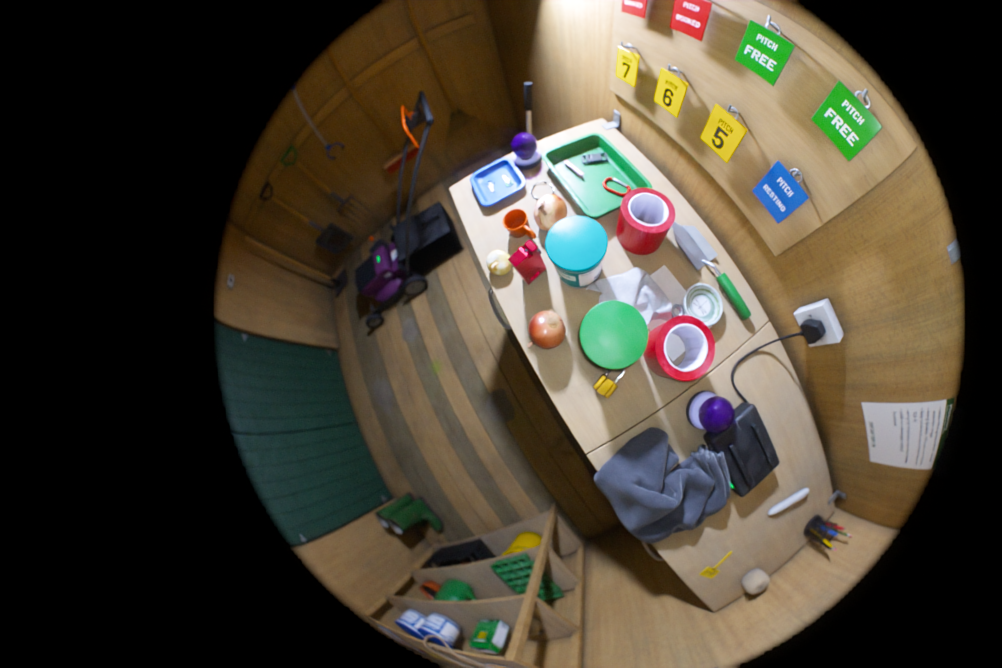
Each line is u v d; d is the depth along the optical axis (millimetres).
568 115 840
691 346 460
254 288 525
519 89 1067
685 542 402
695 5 143
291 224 802
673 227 541
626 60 366
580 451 1256
